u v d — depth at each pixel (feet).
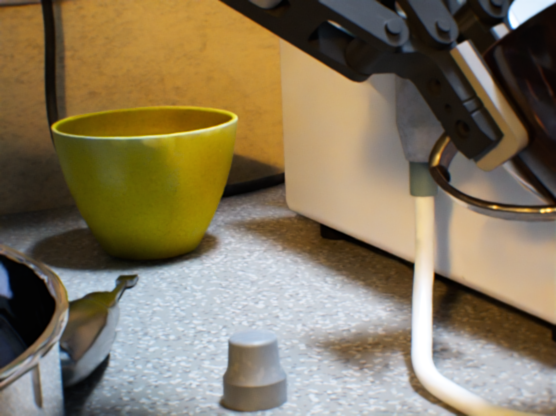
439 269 2.203
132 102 3.098
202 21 3.131
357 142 2.388
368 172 2.367
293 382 1.905
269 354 1.807
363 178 2.385
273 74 3.225
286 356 2.010
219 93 3.179
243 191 3.052
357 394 1.851
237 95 3.197
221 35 3.155
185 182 2.471
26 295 1.691
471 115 1.463
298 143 2.597
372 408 1.800
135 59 3.083
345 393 1.856
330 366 1.961
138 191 2.455
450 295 2.262
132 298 2.322
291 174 2.641
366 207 2.389
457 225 2.132
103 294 2.110
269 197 3.008
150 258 2.546
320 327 2.132
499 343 2.023
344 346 2.041
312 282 2.368
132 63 3.082
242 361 1.804
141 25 3.074
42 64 2.999
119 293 2.284
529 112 1.463
